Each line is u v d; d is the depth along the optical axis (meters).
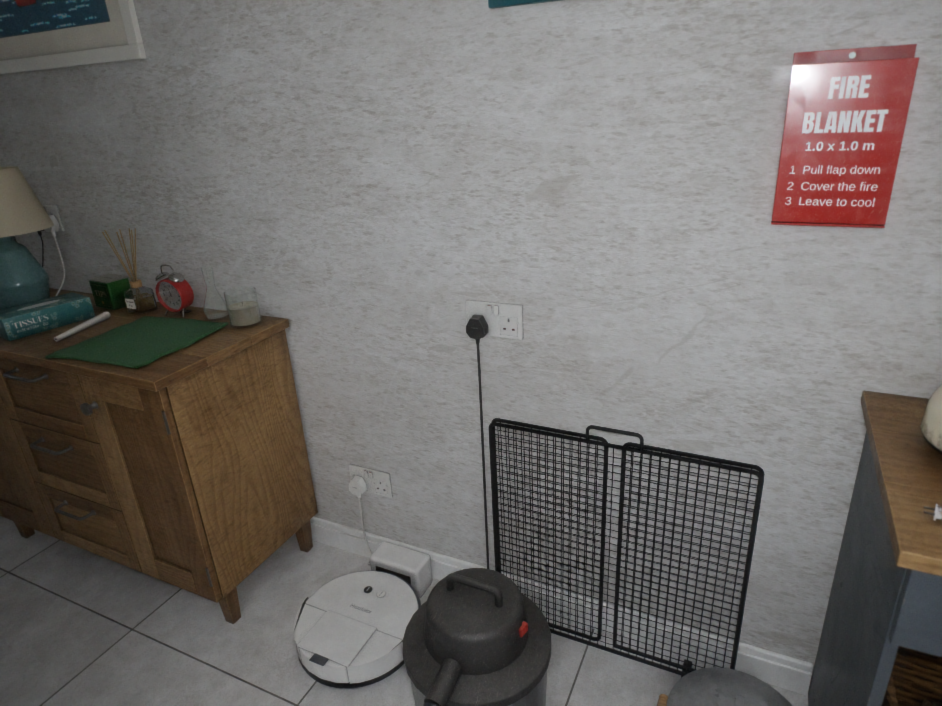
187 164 1.691
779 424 1.252
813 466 1.254
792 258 1.129
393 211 1.461
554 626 1.634
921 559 0.752
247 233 1.689
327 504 1.973
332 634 1.569
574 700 1.465
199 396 1.497
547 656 1.233
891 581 0.861
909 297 1.072
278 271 1.692
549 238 1.318
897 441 0.987
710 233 1.174
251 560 1.731
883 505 0.876
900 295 1.077
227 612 1.717
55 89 1.807
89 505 1.744
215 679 1.569
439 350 1.554
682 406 1.328
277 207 1.610
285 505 1.833
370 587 1.717
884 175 0.981
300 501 1.894
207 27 1.496
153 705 1.509
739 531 1.379
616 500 1.491
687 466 1.312
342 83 1.394
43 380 1.611
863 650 0.969
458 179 1.358
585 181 1.240
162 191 1.772
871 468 1.089
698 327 1.250
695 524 1.421
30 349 1.590
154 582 1.907
